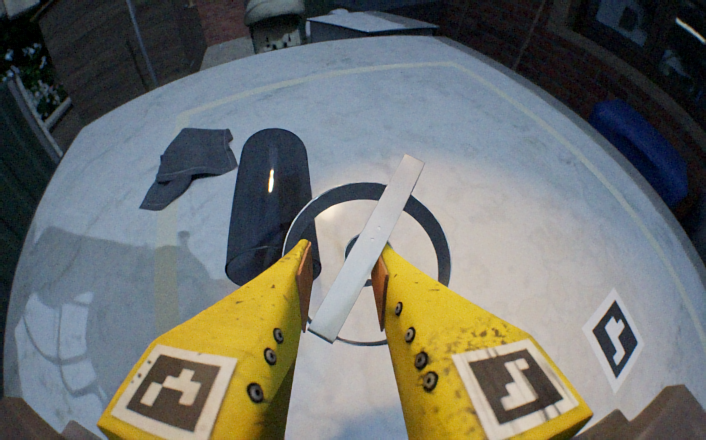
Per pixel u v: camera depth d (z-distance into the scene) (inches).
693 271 7.16
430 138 13.10
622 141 21.07
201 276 8.17
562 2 30.41
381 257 3.30
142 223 9.53
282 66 20.07
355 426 5.55
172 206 10.14
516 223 9.73
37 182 30.81
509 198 10.59
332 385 6.27
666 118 20.99
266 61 21.35
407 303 2.21
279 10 47.95
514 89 18.95
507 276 8.27
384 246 3.59
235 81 18.55
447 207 10.19
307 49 23.27
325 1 123.32
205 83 19.04
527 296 7.75
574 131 15.41
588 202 10.64
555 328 6.92
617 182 11.97
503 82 19.72
